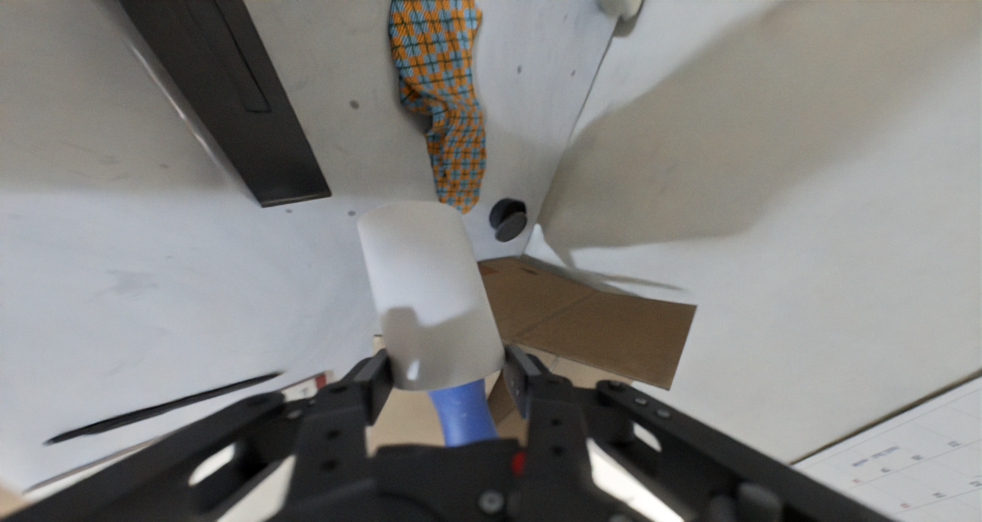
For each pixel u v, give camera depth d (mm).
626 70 380
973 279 249
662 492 61
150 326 201
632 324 273
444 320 101
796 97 289
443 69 234
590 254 482
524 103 329
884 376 298
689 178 365
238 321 242
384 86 217
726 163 338
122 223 163
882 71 253
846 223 289
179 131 158
